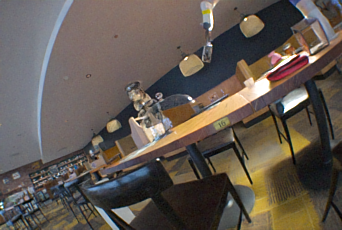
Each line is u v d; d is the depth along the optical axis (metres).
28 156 4.300
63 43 1.338
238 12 2.751
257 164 1.058
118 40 2.059
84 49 1.746
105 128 7.312
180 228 0.218
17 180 3.666
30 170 4.965
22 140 2.884
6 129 1.770
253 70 3.437
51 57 1.372
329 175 0.311
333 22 0.853
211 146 1.019
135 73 3.644
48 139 3.748
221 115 0.349
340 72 0.854
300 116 1.177
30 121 2.603
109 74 2.926
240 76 2.642
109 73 2.887
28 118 2.427
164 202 0.229
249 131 1.993
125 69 3.144
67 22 1.090
